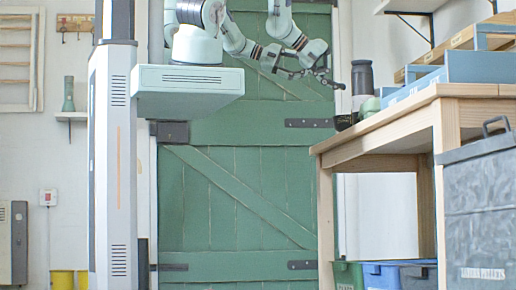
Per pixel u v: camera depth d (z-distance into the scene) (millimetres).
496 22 2599
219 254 4250
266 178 4359
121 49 2546
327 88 4472
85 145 4208
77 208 4163
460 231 1784
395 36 3804
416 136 2758
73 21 4256
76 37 4267
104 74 2528
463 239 1768
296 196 4373
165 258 4203
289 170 4384
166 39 2900
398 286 2430
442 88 1984
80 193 4174
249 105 4369
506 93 2011
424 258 3178
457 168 1804
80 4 4291
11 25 4219
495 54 2040
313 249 4334
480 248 1682
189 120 4309
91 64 2695
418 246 3271
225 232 4291
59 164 4175
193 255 4228
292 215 4357
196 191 4292
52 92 4213
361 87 2793
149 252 4195
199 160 4294
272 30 2874
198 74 2491
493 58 2037
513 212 1539
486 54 2035
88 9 4294
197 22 2497
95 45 2597
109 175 2489
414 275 2187
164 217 4250
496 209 1602
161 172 4275
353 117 2805
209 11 2487
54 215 4140
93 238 2546
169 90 2461
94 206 2535
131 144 2526
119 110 2522
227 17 3204
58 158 4178
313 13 4505
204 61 2512
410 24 3607
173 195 4271
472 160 1726
